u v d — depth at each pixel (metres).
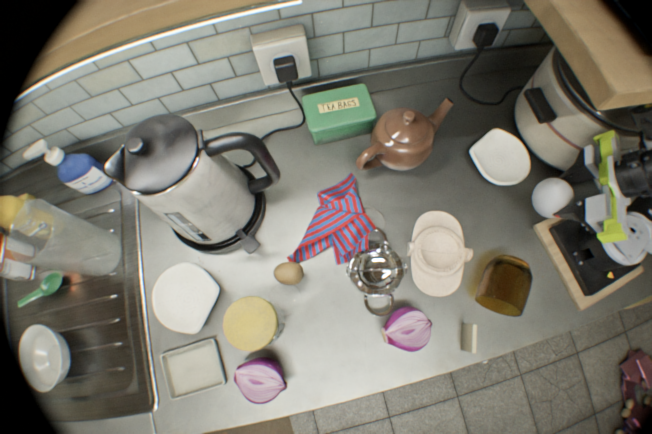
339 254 0.556
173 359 0.503
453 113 0.641
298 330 0.520
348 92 0.585
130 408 0.477
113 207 0.590
